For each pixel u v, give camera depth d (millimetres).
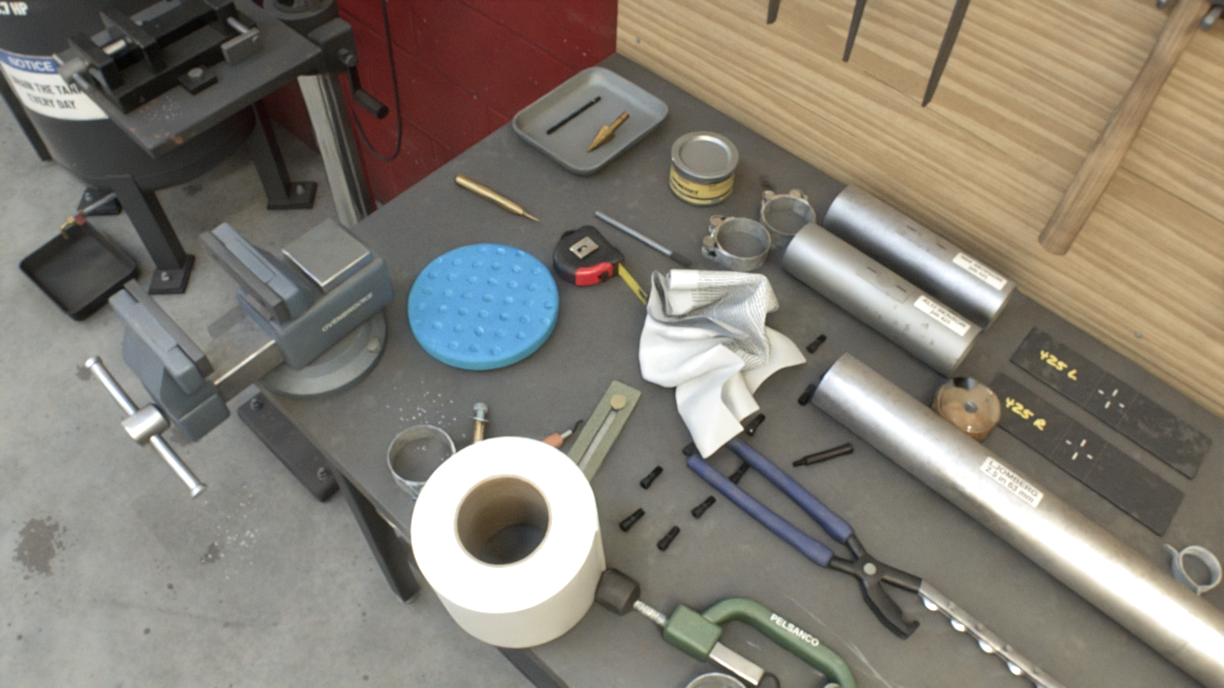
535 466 758
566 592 713
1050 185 921
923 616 806
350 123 1420
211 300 2121
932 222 1065
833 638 792
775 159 1154
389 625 1680
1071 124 862
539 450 767
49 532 1759
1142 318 937
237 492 1829
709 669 774
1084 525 797
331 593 1712
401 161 2072
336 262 880
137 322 772
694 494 872
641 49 1236
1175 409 946
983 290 961
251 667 1622
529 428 910
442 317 959
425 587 1726
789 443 909
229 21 1123
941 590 821
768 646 787
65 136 1807
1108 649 789
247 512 1804
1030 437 916
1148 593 761
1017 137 914
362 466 879
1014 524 812
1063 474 895
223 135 1965
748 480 883
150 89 1097
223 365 853
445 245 1051
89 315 2074
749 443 907
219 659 1627
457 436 902
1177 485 891
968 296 968
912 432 855
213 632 1657
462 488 749
